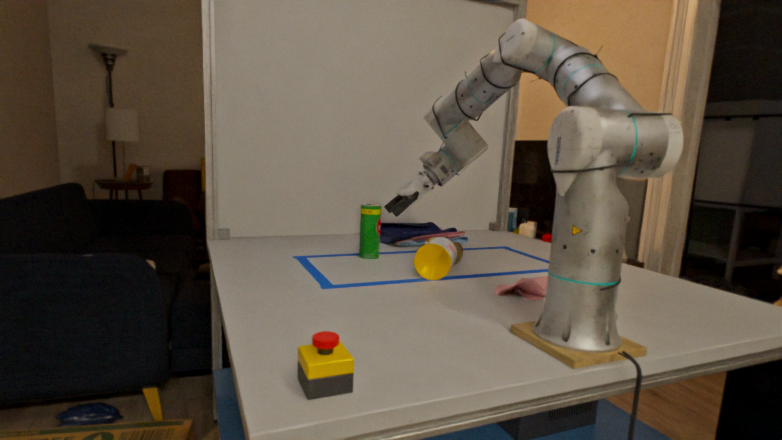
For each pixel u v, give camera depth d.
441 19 1.963
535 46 1.069
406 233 1.793
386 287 1.224
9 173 2.755
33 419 1.822
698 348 0.911
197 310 1.916
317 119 1.834
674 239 2.826
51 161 3.664
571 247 0.832
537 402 0.783
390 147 1.974
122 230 3.232
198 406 1.963
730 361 0.982
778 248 4.557
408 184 1.541
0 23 2.688
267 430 0.588
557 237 0.859
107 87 3.793
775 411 1.294
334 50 1.813
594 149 0.782
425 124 2.018
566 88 0.977
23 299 1.596
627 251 3.037
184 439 1.509
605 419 1.579
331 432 0.620
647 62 2.869
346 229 1.961
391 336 0.903
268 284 1.204
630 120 0.795
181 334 1.909
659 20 2.790
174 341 1.908
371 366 0.774
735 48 5.057
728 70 5.137
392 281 1.282
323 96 1.828
